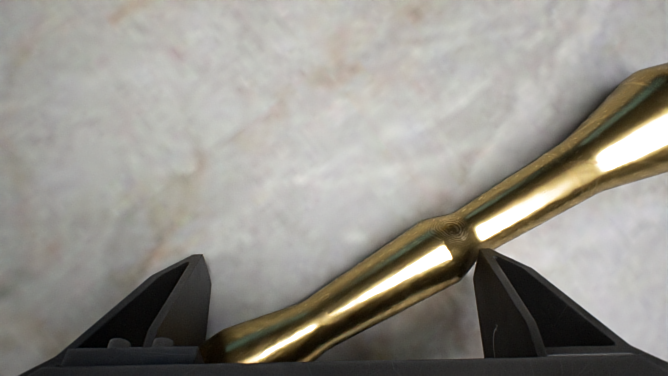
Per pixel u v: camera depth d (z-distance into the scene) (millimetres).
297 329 144
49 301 158
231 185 167
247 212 167
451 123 177
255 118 170
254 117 170
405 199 173
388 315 149
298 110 172
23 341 156
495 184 177
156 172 165
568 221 179
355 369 81
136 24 168
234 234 166
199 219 165
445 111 177
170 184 165
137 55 167
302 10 175
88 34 166
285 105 171
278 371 81
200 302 147
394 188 173
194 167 166
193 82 168
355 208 171
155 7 169
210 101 168
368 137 174
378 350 168
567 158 155
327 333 145
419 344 169
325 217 170
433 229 150
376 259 151
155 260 162
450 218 154
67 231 160
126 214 162
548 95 182
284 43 173
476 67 180
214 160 167
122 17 168
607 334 121
